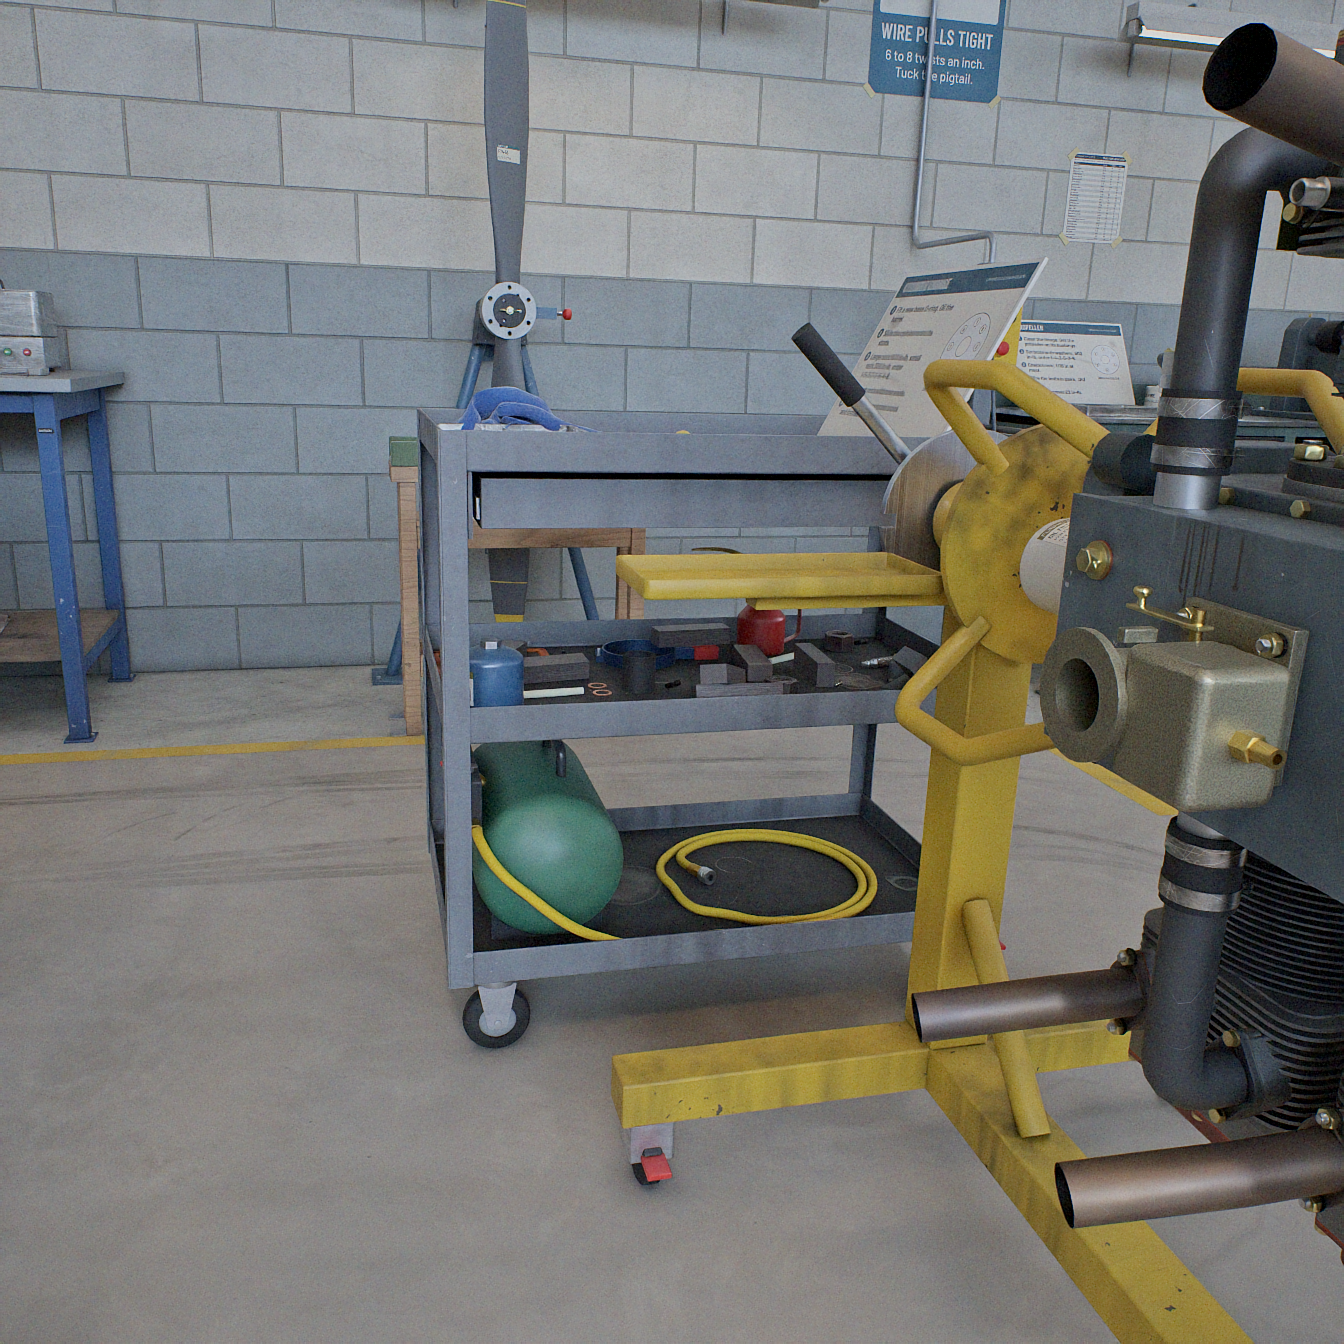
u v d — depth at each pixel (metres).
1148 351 4.188
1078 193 3.964
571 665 1.854
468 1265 1.339
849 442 1.585
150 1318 1.253
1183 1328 1.081
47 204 3.240
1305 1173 0.767
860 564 1.415
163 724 3.162
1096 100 3.894
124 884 2.237
